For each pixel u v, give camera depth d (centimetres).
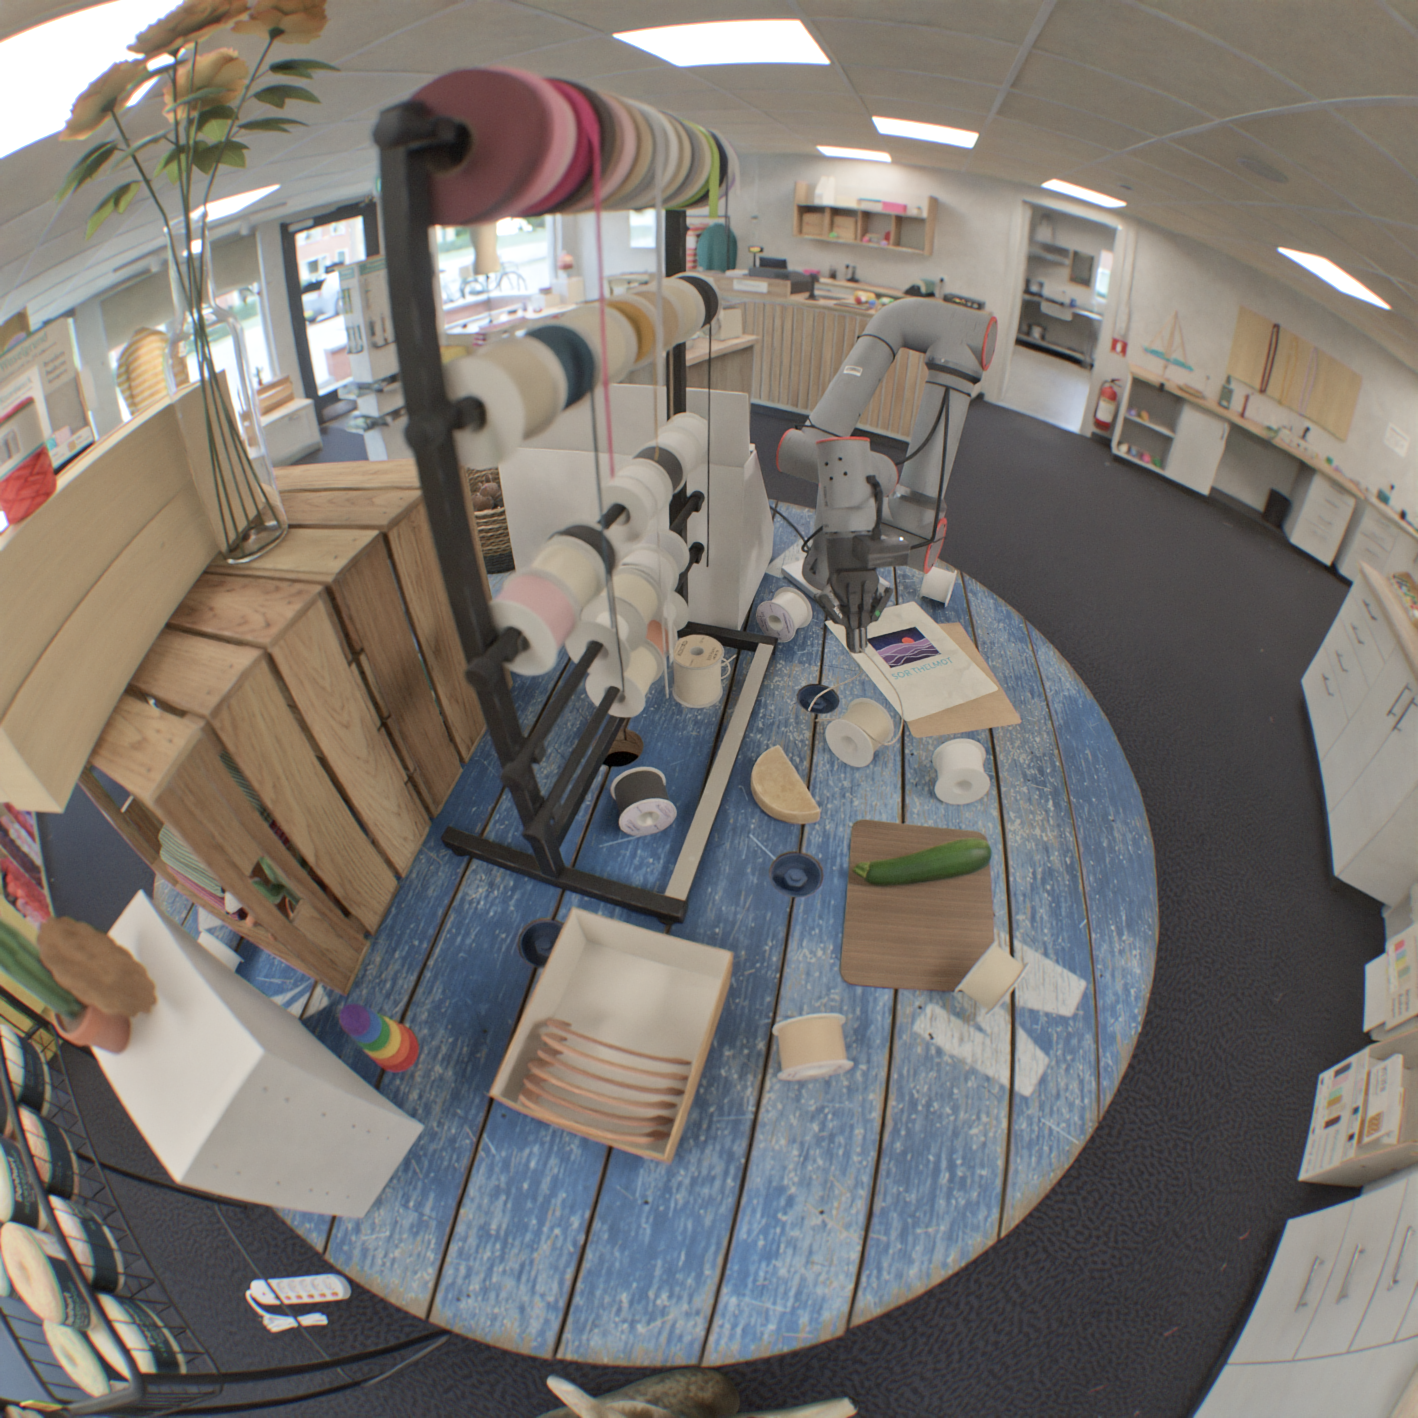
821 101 205.5
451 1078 60.5
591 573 61.2
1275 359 309.2
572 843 87.4
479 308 741.1
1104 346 412.1
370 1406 41.7
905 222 439.2
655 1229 48.9
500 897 80.2
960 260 438.4
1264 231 156.7
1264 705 220.1
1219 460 395.9
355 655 66.6
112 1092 84.1
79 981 23.1
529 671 57.8
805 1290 42.9
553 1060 53.7
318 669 59.3
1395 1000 89.6
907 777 97.2
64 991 22.0
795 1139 57.6
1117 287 370.1
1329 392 285.8
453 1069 61.4
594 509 72.8
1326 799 165.1
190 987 33.7
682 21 100.2
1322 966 123.1
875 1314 39.6
